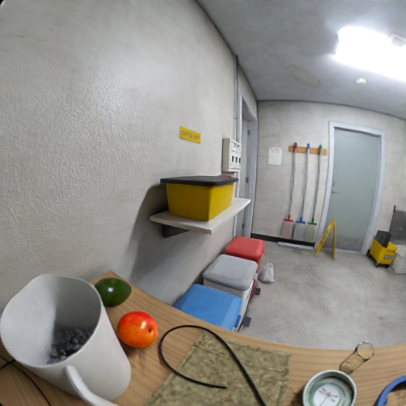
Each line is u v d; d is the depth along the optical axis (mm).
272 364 172
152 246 638
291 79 1476
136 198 537
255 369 168
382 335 554
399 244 1550
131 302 313
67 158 299
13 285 163
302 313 1111
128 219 514
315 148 2070
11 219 180
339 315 971
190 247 935
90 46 236
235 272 976
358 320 833
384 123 1413
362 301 1030
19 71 108
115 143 424
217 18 698
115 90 371
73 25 153
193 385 142
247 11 595
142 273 591
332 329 851
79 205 349
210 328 266
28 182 215
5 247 161
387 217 1657
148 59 435
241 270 997
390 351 93
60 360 95
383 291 1032
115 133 416
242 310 922
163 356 191
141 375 148
